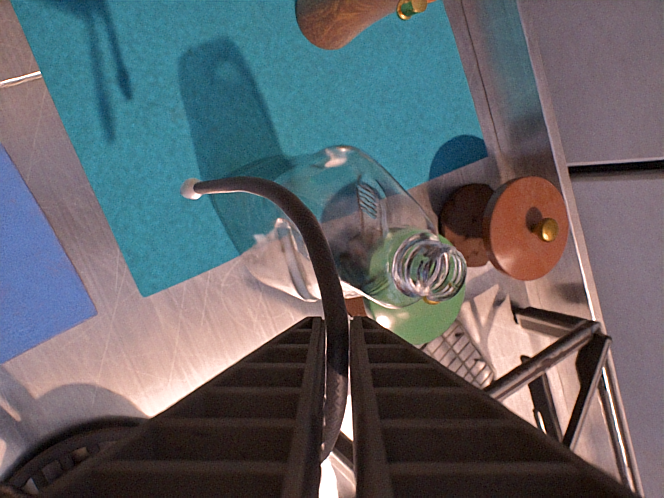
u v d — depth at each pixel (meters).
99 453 0.077
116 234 0.433
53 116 0.411
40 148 0.409
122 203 0.433
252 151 0.474
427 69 0.543
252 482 0.073
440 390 0.101
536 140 0.545
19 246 0.402
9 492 0.360
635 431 0.699
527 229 0.502
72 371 0.429
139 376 0.451
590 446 0.657
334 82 0.500
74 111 0.414
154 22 0.433
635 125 0.538
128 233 0.436
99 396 0.439
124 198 0.433
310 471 0.089
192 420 0.088
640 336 0.633
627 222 0.589
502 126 0.577
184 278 0.457
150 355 0.453
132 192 0.435
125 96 0.428
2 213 0.396
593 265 0.652
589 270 0.565
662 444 0.668
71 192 0.420
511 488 0.073
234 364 0.115
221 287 0.475
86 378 0.434
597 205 0.614
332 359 0.150
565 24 0.560
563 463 0.075
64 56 0.408
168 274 0.452
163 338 0.457
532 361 0.507
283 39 0.479
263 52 0.470
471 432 0.086
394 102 0.530
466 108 0.567
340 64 0.502
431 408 0.101
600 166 0.614
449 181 0.568
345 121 0.507
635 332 0.637
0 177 0.394
